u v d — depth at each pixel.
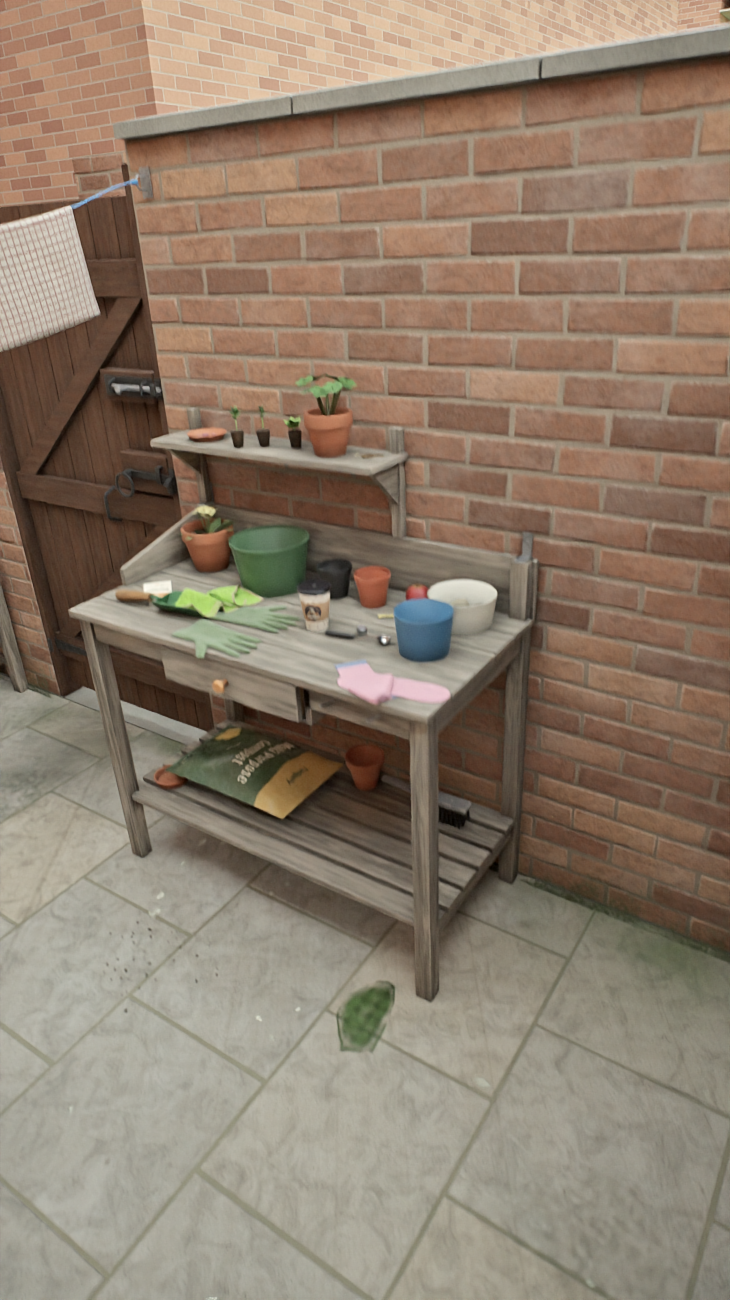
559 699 2.081
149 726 3.223
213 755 2.432
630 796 2.083
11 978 2.138
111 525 2.885
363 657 1.844
